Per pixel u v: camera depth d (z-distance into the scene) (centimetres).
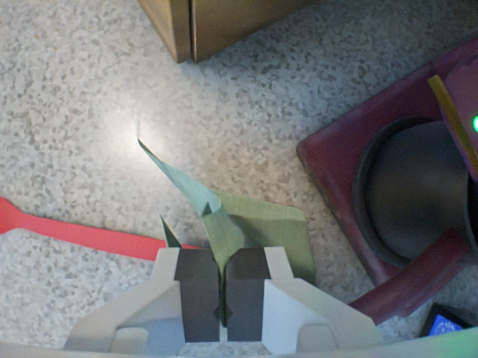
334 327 6.0
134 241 24.8
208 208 9.4
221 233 8.7
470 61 9.4
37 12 25.1
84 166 25.2
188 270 8.1
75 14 25.5
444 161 17.0
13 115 24.7
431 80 10.0
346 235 25.9
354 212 24.0
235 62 26.7
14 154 24.6
